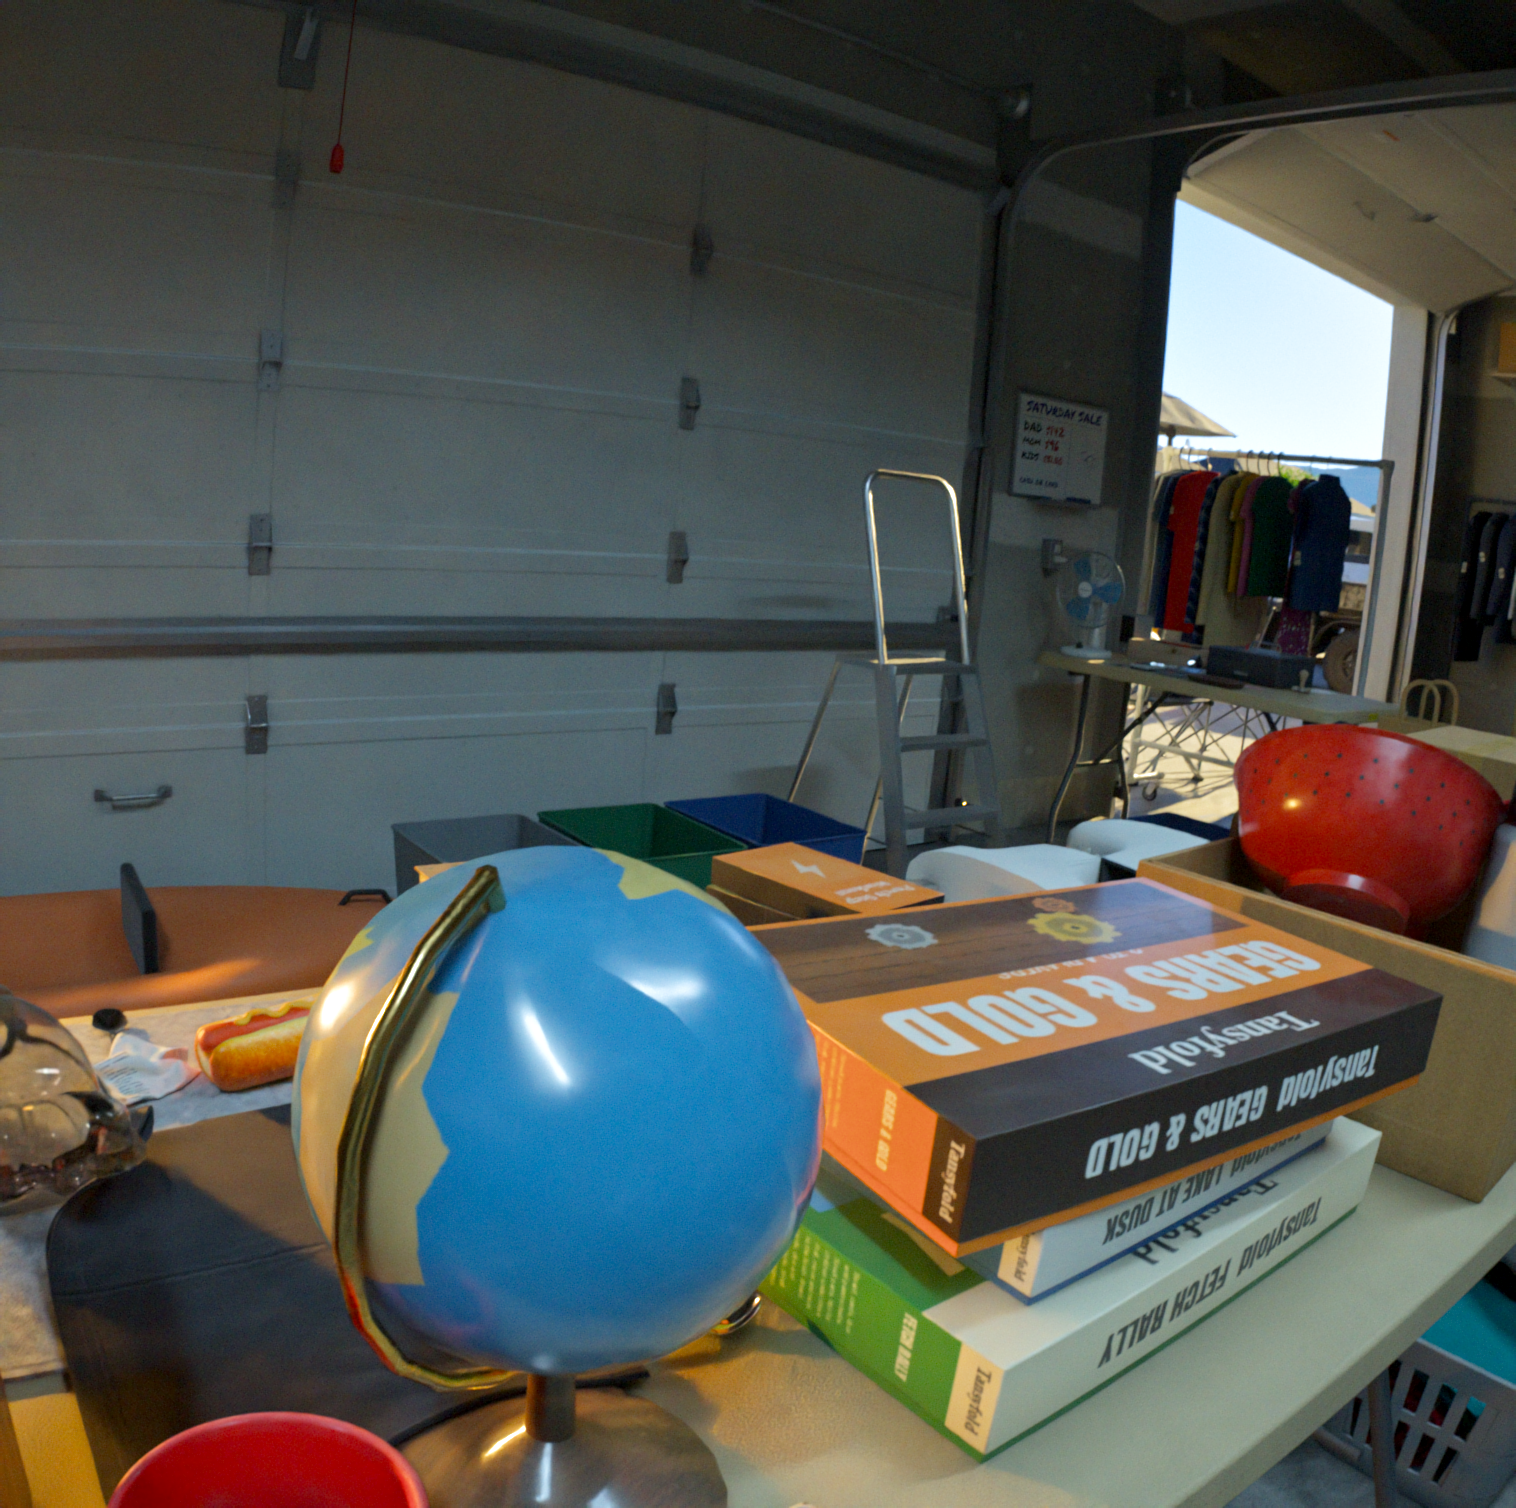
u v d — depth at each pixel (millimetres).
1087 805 5116
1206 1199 628
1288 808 939
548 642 3438
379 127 2844
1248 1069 581
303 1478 391
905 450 4051
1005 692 4672
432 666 3258
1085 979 683
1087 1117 524
